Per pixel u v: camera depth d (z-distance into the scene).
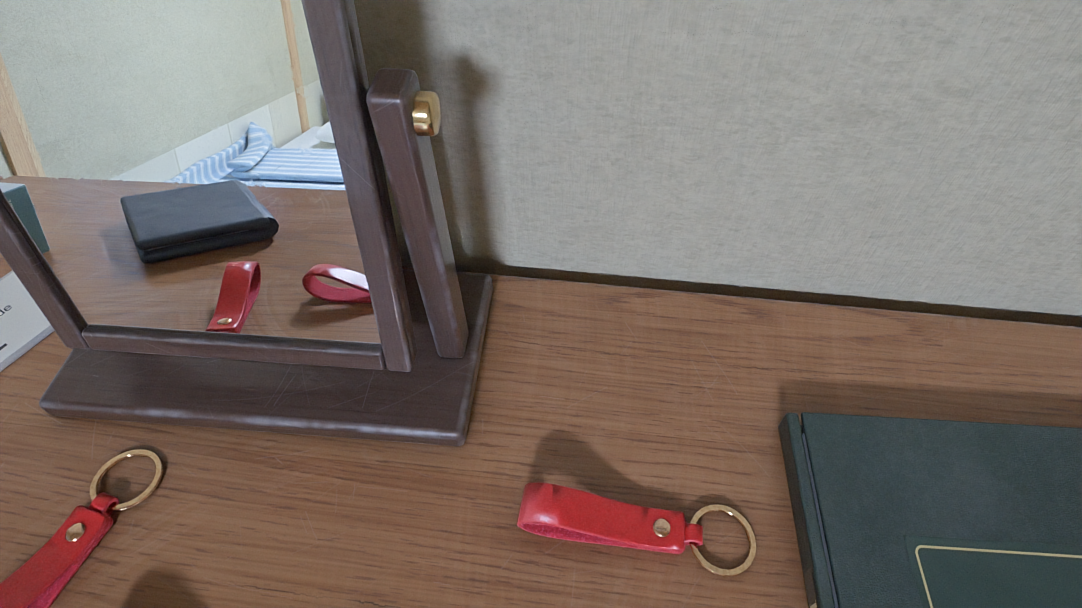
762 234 0.340
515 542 0.275
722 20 0.249
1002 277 0.344
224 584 0.265
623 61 0.268
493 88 0.286
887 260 0.344
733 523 0.280
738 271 0.366
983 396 0.319
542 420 0.311
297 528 0.279
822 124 0.281
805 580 0.262
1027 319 0.370
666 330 0.344
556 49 0.267
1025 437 0.288
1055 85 0.254
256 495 0.288
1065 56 0.244
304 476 0.294
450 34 0.267
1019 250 0.327
